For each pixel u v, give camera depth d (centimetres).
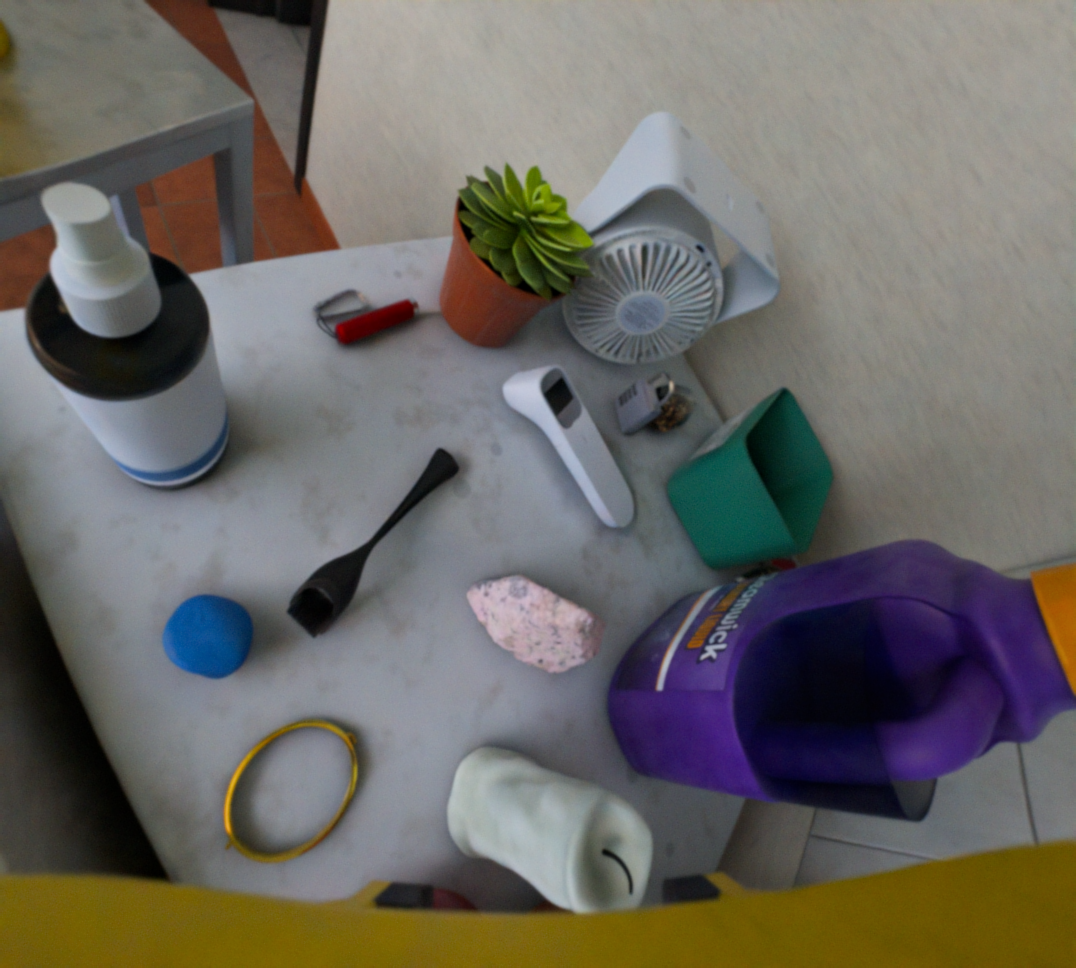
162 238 97.7
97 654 15.7
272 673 19.4
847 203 39.1
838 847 28.5
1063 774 22.6
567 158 59.5
